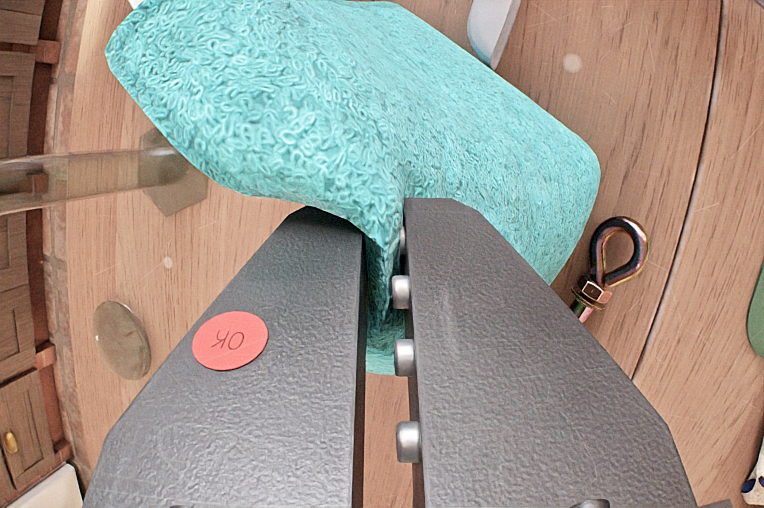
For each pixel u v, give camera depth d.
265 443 0.055
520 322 0.070
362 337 0.084
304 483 0.051
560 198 0.168
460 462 0.053
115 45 0.083
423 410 0.059
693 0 0.180
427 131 0.114
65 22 1.159
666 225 0.211
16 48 1.019
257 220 0.270
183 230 0.286
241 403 0.060
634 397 0.058
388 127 0.095
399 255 0.096
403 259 0.105
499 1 0.180
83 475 1.638
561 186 0.169
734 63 0.181
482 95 0.165
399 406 0.273
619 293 0.225
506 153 0.149
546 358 0.065
